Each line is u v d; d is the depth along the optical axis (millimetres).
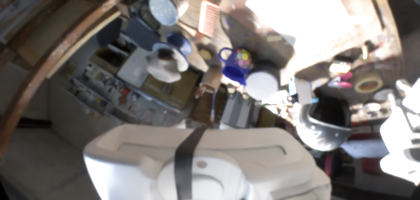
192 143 76
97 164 52
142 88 1803
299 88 425
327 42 266
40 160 744
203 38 478
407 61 432
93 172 53
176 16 324
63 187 718
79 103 1754
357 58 249
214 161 63
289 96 566
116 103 2046
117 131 98
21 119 821
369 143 1227
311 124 404
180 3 315
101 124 1837
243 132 119
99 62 1633
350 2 157
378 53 195
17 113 127
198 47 556
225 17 364
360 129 1489
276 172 62
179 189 63
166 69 459
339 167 2299
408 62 429
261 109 2117
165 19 350
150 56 479
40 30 233
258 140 103
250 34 386
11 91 739
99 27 338
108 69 1667
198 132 106
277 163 70
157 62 435
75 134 1579
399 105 103
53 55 192
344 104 377
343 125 365
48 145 1042
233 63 403
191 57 653
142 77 1803
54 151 1050
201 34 462
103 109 1924
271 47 394
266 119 2041
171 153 84
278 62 439
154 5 309
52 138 1231
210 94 2189
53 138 1251
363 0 136
